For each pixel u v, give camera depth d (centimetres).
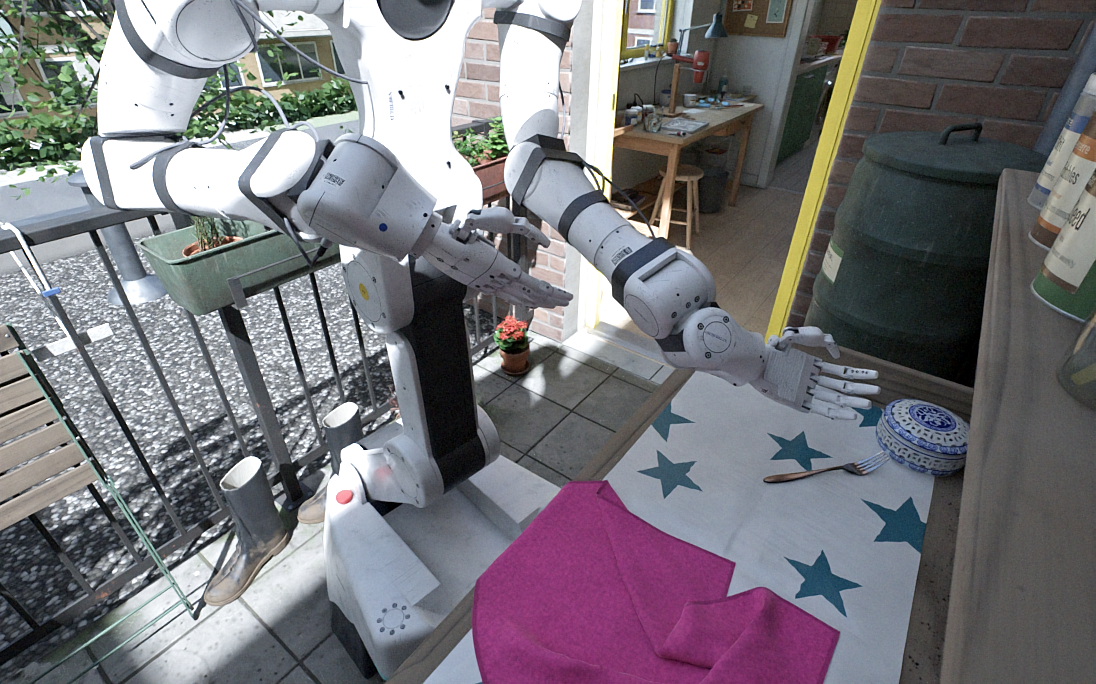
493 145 188.3
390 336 96.8
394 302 84.7
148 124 64.0
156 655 139.5
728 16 433.8
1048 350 33.8
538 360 251.8
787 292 218.4
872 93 148.0
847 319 134.7
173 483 187.3
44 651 139.9
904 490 75.1
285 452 170.8
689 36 408.5
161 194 63.9
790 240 377.8
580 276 257.1
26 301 290.9
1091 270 35.6
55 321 274.4
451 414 105.7
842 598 61.4
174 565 161.1
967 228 113.1
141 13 54.4
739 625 58.3
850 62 173.6
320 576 158.5
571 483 75.1
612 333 271.5
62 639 142.6
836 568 64.8
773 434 84.1
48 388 114.1
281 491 185.1
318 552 165.2
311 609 150.2
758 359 69.4
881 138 126.9
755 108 383.9
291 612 149.4
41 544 166.3
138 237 365.4
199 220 121.4
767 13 417.1
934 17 134.2
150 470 139.9
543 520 69.6
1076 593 20.1
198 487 186.0
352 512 131.6
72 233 109.5
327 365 246.5
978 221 112.1
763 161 465.3
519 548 66.2
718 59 452.9
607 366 248.6
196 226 121.4
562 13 79.6
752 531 68.9
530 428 213.0
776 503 72.7
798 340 72.0
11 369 107.5
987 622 19.1
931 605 61.2
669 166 317.5
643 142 322.1
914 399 83.8
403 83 70.7
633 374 243.9
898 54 141.5
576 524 69.3
